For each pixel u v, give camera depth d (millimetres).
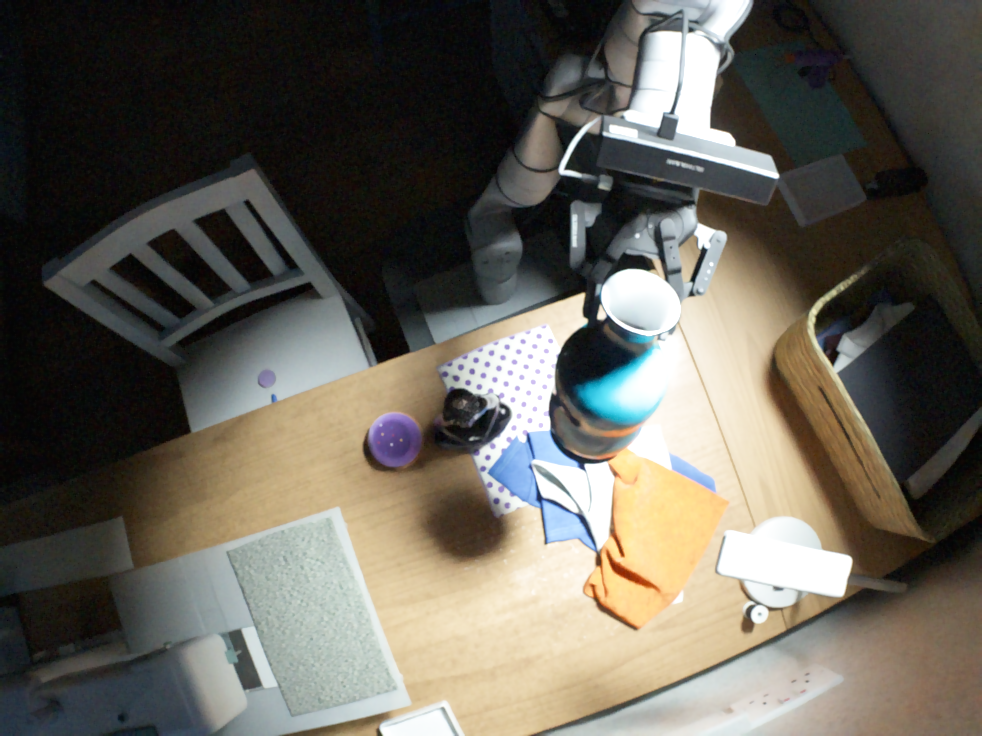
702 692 886
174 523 938
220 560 845
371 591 919
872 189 1025
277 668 814
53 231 1850
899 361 841
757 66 1082
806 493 938
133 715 610
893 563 912
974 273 988
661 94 487
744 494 941
